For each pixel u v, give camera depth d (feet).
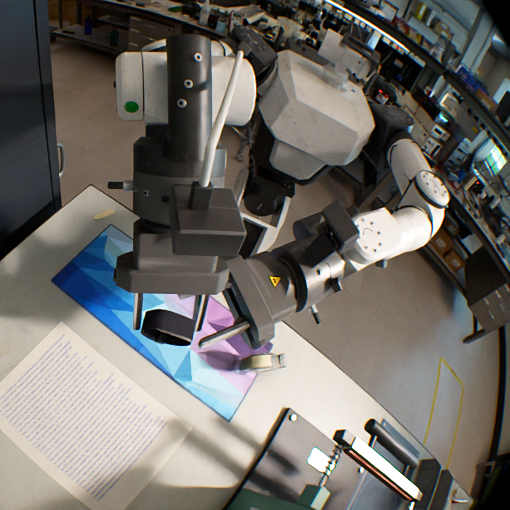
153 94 0.729
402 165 1.211
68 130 7.208
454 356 3.712
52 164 2.112
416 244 0.944
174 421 1.451
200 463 1.322
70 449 1.389
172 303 1.804
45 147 1.921
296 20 5.637
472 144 6.686
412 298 4.701
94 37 9.213
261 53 1.570
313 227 1.086
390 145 1.349
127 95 0.749
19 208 2.124
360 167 6.055
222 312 1.765
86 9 10.474
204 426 1.428
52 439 1.416
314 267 0.947
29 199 2.152
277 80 1.599
